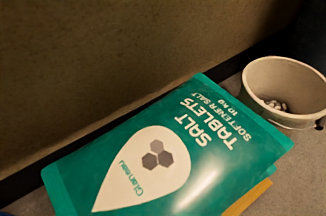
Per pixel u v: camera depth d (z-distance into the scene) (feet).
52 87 1.171
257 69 1.780
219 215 0.993
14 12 0.834
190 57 1.762
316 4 1.624
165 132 1.102
